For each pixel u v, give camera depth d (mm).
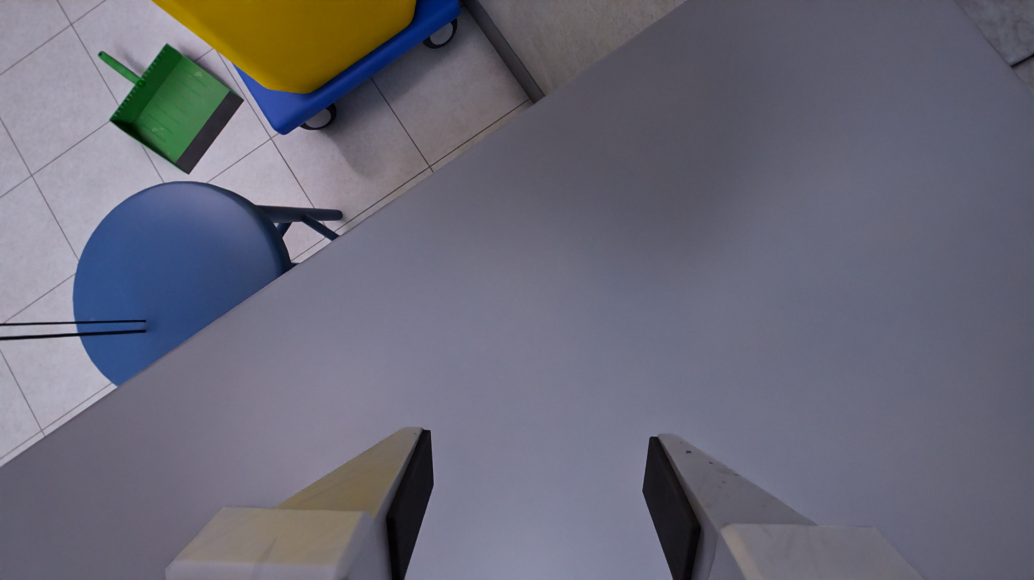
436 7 793
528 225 179
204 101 988
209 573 52
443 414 176
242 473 181
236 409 183
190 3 524
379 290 182
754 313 170
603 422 171
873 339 166
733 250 172
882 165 170
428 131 948
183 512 182
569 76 654
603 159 178
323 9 635
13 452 972
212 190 492
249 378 183
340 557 54
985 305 164
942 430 162
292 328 183
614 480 170
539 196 179
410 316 180
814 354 167
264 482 180
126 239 498
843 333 167
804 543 57
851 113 172
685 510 73
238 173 975
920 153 169
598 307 174
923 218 167
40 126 1020
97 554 183
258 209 502
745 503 70
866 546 57
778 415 167
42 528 186
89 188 1000
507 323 177
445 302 179
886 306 166
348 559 54
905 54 172
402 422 177
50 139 1016
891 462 163
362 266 183
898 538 161
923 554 160
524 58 805
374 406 179
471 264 179
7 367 987
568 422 172
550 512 171
